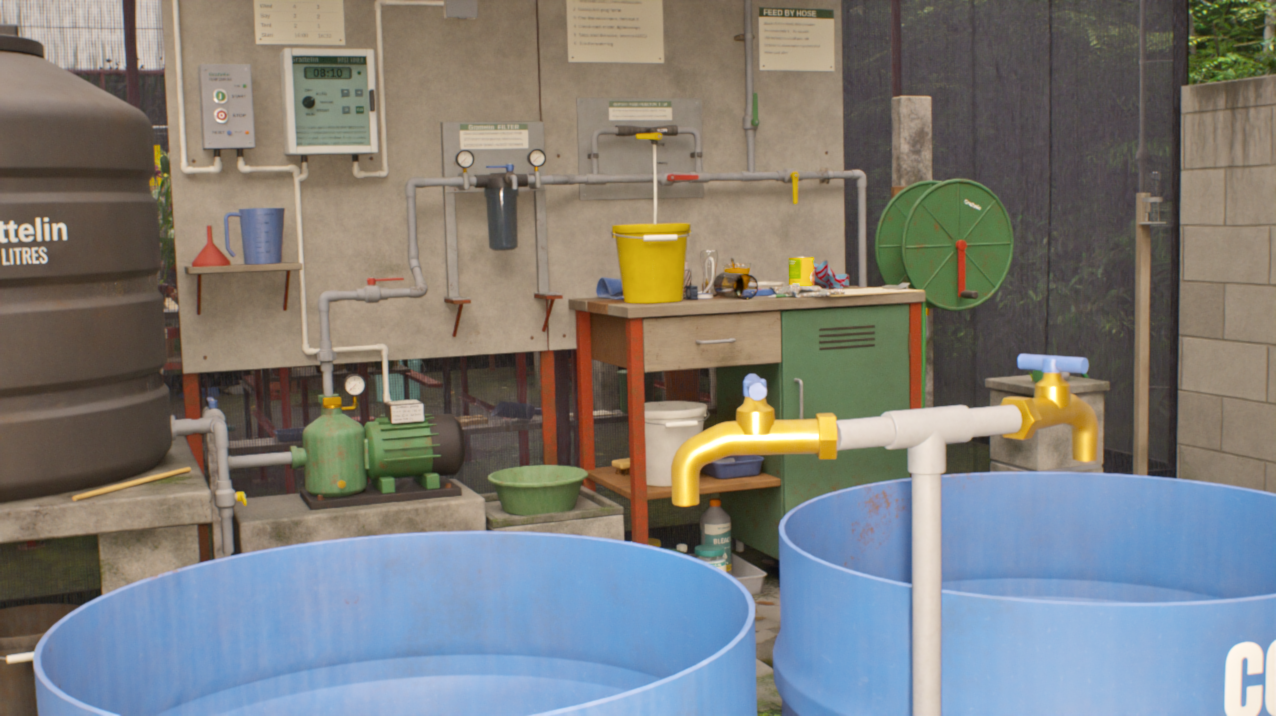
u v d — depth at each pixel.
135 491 2.940
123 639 1.244
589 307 4.028
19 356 2.829
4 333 2.808
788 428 0.979
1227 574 1.562
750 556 4.498
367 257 3.973
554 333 4.193
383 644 1.438
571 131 4.154
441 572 1.439
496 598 1.438
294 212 3.888
